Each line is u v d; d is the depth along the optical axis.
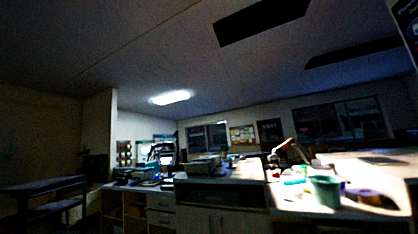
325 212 0.630
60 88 2.669
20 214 1.152
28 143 2.410
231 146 6.283
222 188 0.880
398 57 2.861
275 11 1.453
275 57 2.470
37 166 2.474
